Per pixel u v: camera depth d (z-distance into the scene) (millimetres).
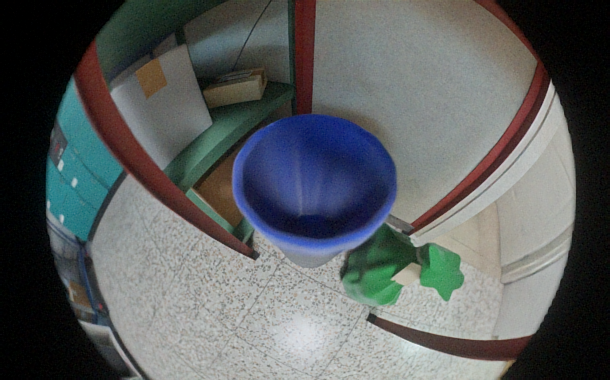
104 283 343
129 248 561
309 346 453
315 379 359
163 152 237
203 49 423
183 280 547
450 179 386
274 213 507
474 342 83
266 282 591
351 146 355
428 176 434
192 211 278
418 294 548
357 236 196
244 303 536
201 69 532
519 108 101
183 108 233
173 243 635
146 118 169
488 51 84
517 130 135
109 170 620
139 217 682
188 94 226
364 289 388
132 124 146
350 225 493
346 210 523
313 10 218
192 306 489
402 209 620
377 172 309
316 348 448
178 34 334
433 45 171
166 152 244
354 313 529
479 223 721
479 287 497
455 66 174
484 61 111
